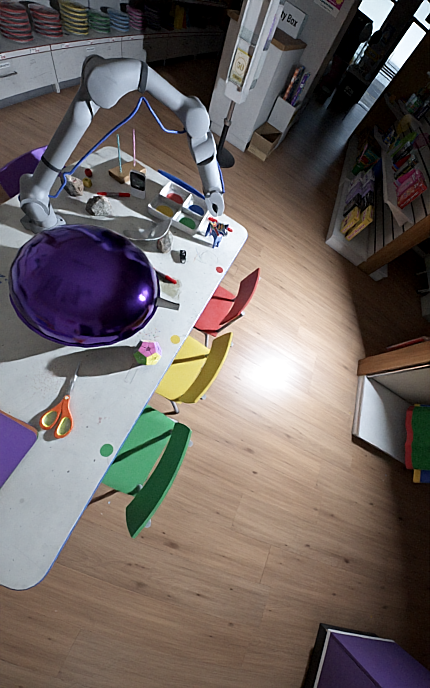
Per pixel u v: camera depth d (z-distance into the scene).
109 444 0.489
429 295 2.448
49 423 0.463
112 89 0.362
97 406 0.508
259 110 1.932
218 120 2.135
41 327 0.403
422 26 4.455
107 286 0.420
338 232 2.126
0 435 0.419
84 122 0.409
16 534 0.380
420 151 2.160
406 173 1.822
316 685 0.799
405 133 2.765
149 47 2.132
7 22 1.158
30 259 0.384
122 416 0.519
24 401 0.460
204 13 2.697
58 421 0.470
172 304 0.566
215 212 0.752
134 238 0.687
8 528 0.378
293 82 2.050
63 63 1.548
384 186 1.841
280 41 1.504
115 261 0.441
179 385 0.850
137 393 0.548
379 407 1.554
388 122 3.473
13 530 0.380
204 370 0.747
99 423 0.497
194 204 0.857
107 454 0.481
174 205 0.803
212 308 1.031
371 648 0.857
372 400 1.553
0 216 0.578
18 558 0.368
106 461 0.476
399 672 0.742
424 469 1.228
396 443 1.494
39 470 0.428
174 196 0.834
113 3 1.804
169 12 2.325
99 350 0.552
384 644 0.920
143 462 0.719
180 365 0.883
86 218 0.672
